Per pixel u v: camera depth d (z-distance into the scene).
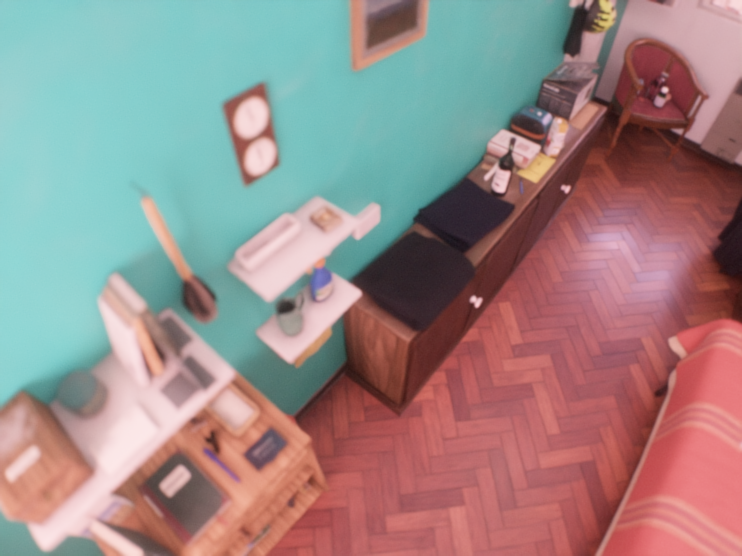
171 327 0.928
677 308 2.387
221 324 1.167
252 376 1.457
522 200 1.918
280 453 1.149
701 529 1.188
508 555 1.639
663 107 2.975
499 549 1.655
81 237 0.701
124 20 0.565
